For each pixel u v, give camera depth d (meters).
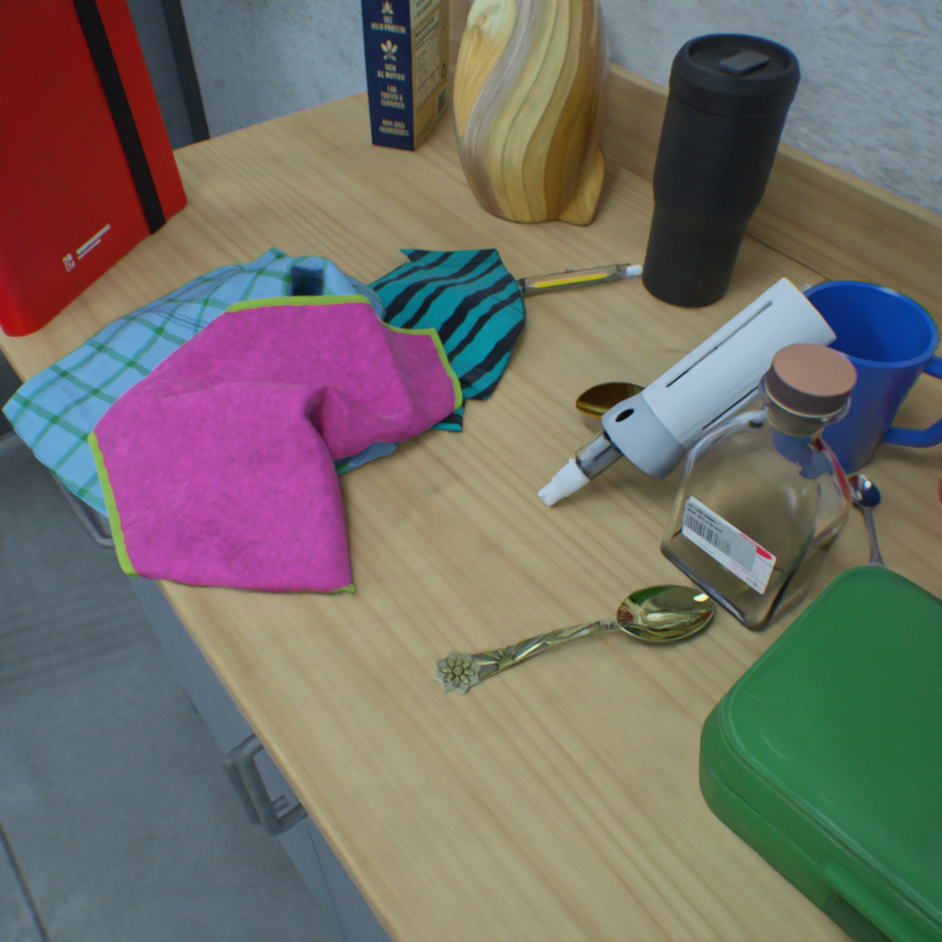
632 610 0.467
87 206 0.646
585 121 0.676
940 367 0.485
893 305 0.517
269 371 0.555
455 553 0.498
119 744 1.363
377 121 0.807
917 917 0.312
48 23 0.572
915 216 0.603
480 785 0.406
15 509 1.688
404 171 0.796
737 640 0.460
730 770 0.355
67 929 1.183
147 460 0.528
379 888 0.375
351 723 0.427
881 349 0.537
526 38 0.624
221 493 0.509
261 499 0.505
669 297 0.655
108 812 1.291
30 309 0.620
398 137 0.812
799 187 0.665
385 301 0.619
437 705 0.434
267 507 0.502
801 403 0.368
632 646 0.457
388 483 0.535
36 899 1.208
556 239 0.721
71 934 1.179
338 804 0.400
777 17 0.637
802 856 0.346
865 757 0.339
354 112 0.876
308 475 0.495
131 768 1.337
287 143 0.830
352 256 0.702
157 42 1.555
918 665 0.367
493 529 0.510
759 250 0.712
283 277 0.566
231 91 1.474
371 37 0.751
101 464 0.535
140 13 1.507
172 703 1.412
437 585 0.483
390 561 0.494
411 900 0.372
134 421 0.538
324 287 0.572
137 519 0.503
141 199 0.696
